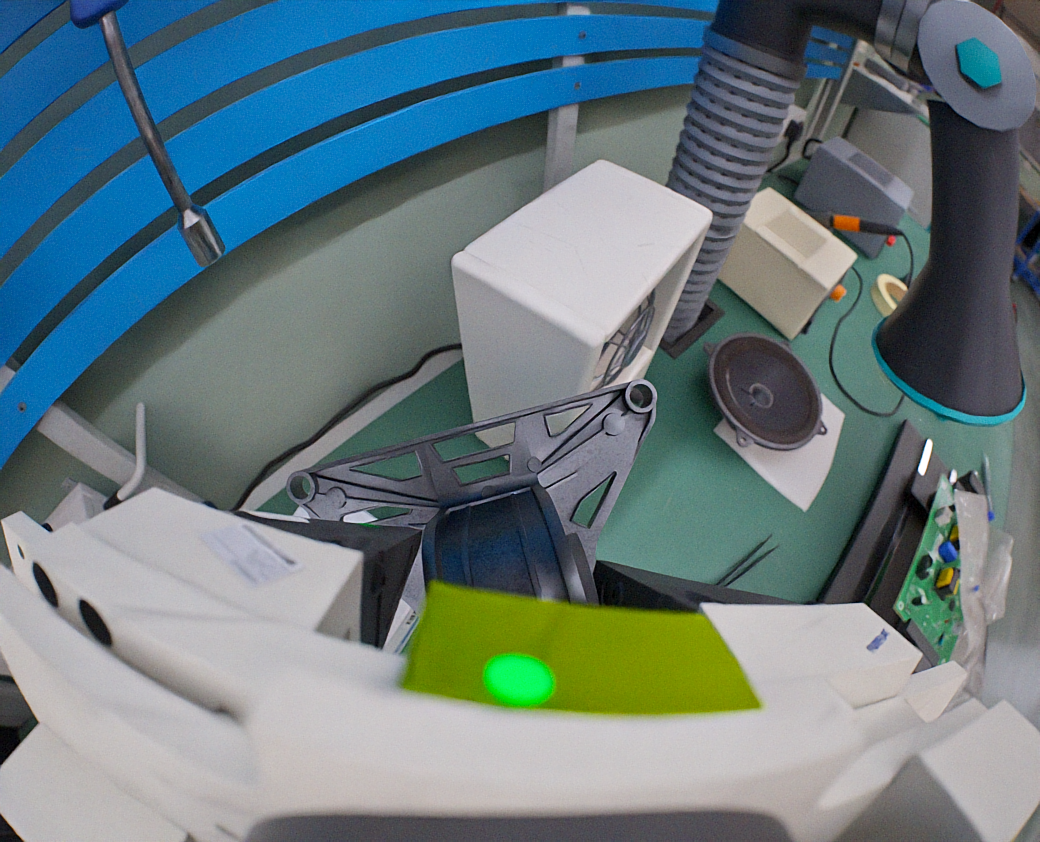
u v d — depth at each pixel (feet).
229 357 1.002
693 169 0.965
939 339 0.633
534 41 0.723
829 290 1.267
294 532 0.222
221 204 0.574
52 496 0.705
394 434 1.286
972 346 0.562
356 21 0.478
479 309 0.735
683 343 1.464
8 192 0.225
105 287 0.485
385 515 1.168
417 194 1.086
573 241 0.704
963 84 0.287
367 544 0.262
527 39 0.709
